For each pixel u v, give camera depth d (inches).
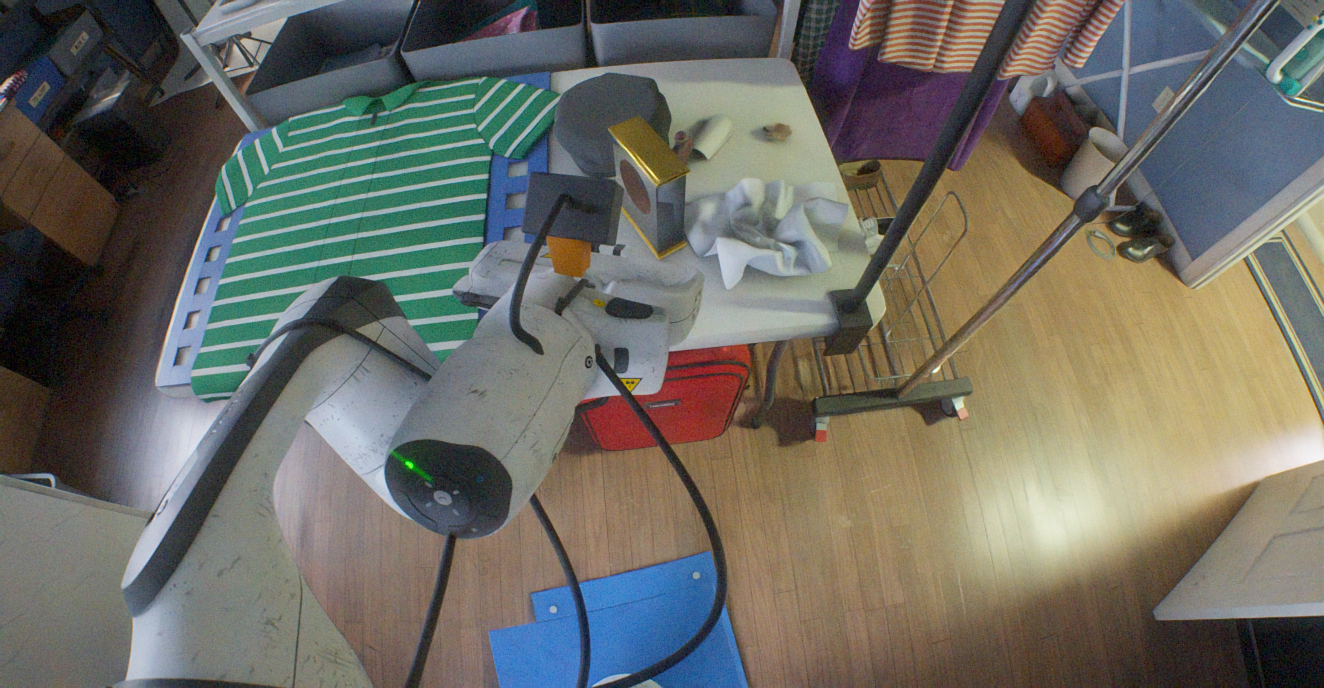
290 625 6.28
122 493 52.13
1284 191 43.77
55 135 66.75
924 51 31.33
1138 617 44.26
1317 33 28.99
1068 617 45.32
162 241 70.41
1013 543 49.38
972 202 69.26
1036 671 43.24
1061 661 43.36
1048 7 26.85
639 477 54.05
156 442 55.35
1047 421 55.11
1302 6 35.54
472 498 9.95
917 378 46.47
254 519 7.00
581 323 13.67
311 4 30.29
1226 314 60.94
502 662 26.84
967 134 44.64
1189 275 62.07
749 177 33.13
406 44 37.49
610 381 14.82
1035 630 45.14
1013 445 54.09
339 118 36.65
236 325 28.87
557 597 48.46
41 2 63.83
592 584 49.00
